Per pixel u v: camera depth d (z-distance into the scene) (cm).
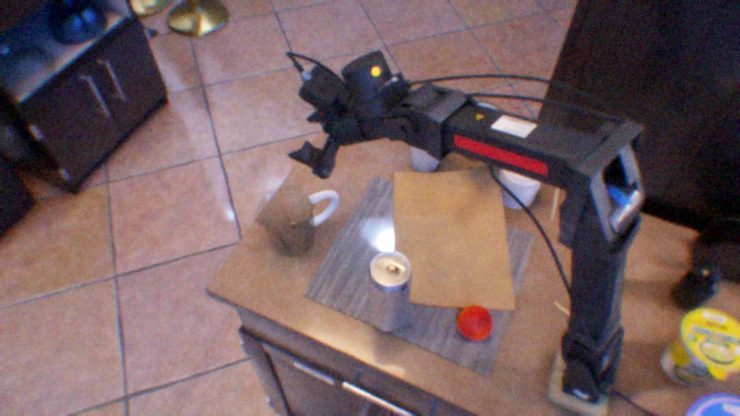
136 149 231.1
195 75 258.9
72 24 209.5
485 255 100.0
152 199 215.6
